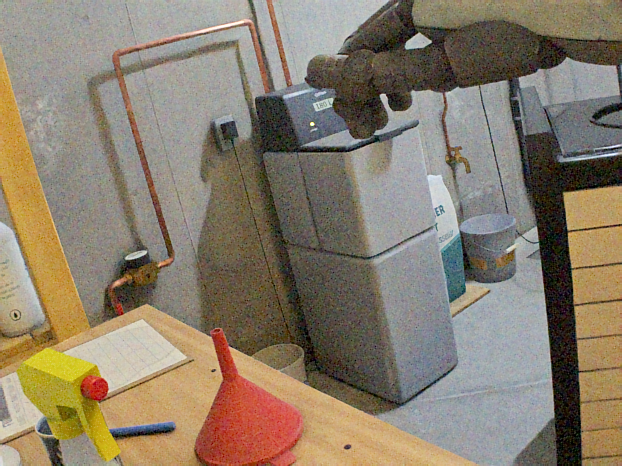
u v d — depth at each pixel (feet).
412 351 7.081
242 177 7.477
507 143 10.657
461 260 9.229
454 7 0.838
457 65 0.852
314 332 8.001
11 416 2.627
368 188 6.458
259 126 7.425
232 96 7.566
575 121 4.308
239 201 7.773
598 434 3.978
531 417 6.285
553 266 3.691
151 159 7.064
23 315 3.617
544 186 3.550
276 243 8.143
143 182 7.038
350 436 2.016
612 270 3.593
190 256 7.468
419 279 7.020
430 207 7.006
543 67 0.837
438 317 7.272
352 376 7.647
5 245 3.530
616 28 0.745
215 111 7.458
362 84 0.920
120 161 6.856
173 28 7.032
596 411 3.927
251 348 8.085
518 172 10.913
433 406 6.962
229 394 2.040
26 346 3.554
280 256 8.198
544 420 6.175
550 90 11.207
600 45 0.766
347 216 6.588
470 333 8.319
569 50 0.793
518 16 0.798
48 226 3.449
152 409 2.473
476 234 9.348
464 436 6.303
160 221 6.967
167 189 7.215
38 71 6.220
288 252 7.830
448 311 7.365
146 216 7.101
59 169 6.472
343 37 8.422
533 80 10.961
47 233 3.450
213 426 2.043
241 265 7.880
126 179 6.919
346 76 0.926
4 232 3.547
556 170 3.497
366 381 7.432
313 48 8.162
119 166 6.856
